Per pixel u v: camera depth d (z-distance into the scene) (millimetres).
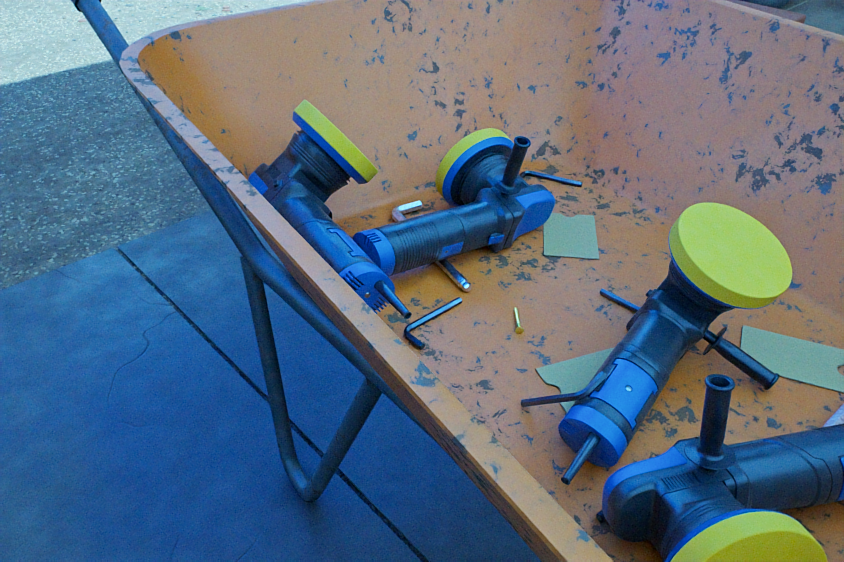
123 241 1424
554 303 751
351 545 903
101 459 1005
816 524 549
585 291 767
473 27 928
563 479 533
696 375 671
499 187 786
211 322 1231
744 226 642
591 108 958
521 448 602
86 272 1338
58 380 1123
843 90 732
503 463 318
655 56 889
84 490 966
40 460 1004
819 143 749
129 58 685
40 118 1845
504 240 802
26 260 1372
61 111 1878
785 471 514
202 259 1373
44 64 2121
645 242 840
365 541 908
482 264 803
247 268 852
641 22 904
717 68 830
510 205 791
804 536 432
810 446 525
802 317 737
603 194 924
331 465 841
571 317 734
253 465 998
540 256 816
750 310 745
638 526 509
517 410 634
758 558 432
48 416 1066
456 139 943
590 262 808
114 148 1725
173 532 917
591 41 956
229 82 783
